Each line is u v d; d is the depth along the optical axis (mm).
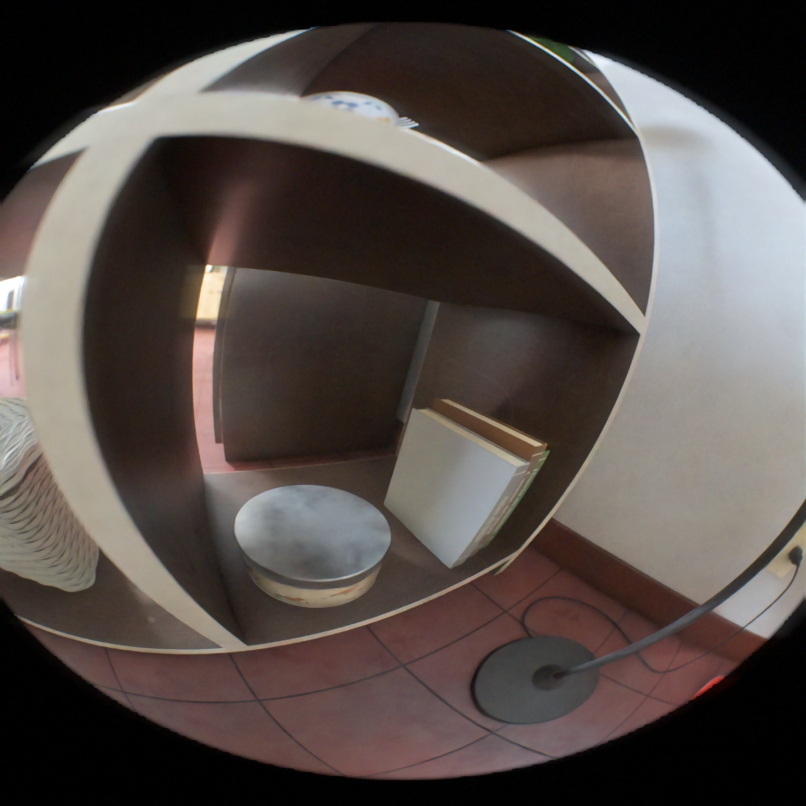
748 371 203
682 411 303
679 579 232
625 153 160
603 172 211
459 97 161
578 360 322
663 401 331
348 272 313
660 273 300
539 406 372
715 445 251
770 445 164
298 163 57
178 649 101
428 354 561
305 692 131
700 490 260
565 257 120
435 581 304
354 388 732
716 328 241
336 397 716
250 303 503
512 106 159
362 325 663
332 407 723
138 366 98
